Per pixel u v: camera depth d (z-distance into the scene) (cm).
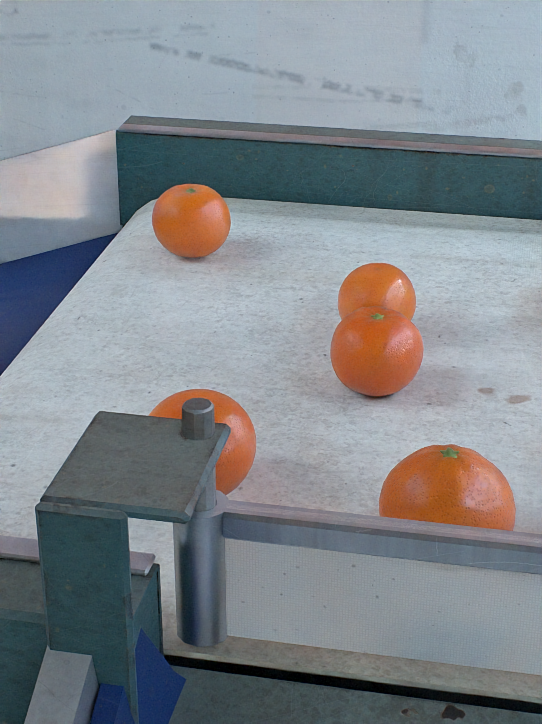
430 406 85.9
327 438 82.4
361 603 62.1
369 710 62.0
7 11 302.9
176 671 64.1
